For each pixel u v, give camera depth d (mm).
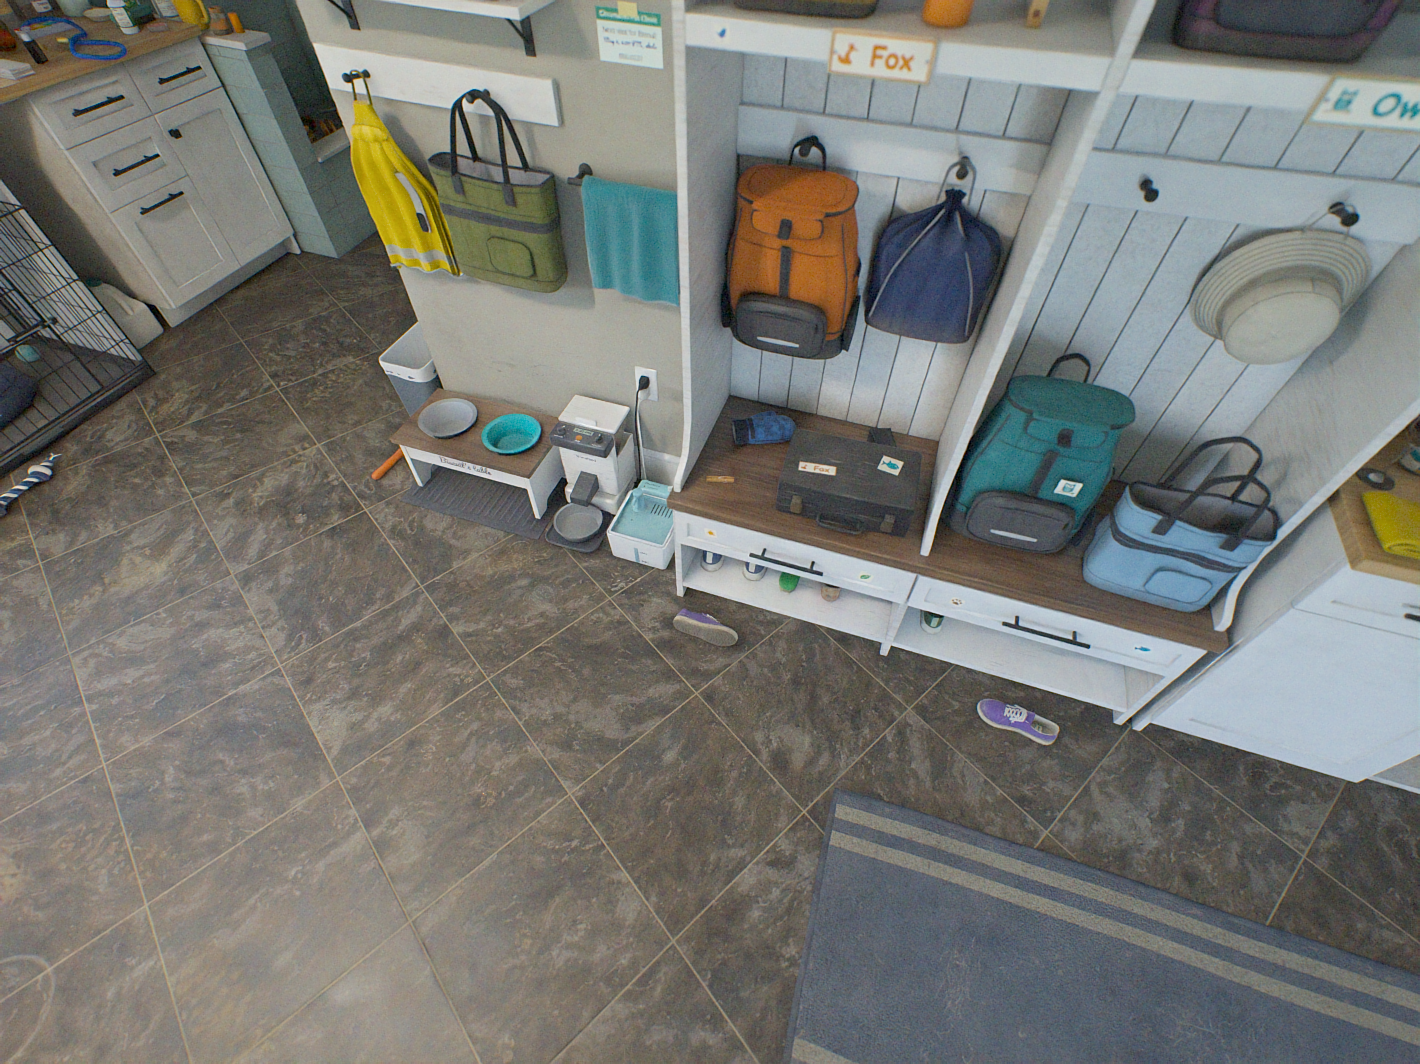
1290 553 1371
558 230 1696
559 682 1872
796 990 1426
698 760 1737
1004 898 1543
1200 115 1180
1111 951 1483
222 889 1542
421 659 1913
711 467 1775
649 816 1648
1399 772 1649
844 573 1703
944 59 965
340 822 1633
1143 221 1318
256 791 1678
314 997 1416
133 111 2523
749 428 1801
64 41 2424
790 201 1314
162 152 2641
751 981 1439
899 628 1907
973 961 1465
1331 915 1543
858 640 1971
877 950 1474
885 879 1563
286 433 2503
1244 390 1494
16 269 2560
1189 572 1416
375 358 2801
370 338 2889
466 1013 1400
